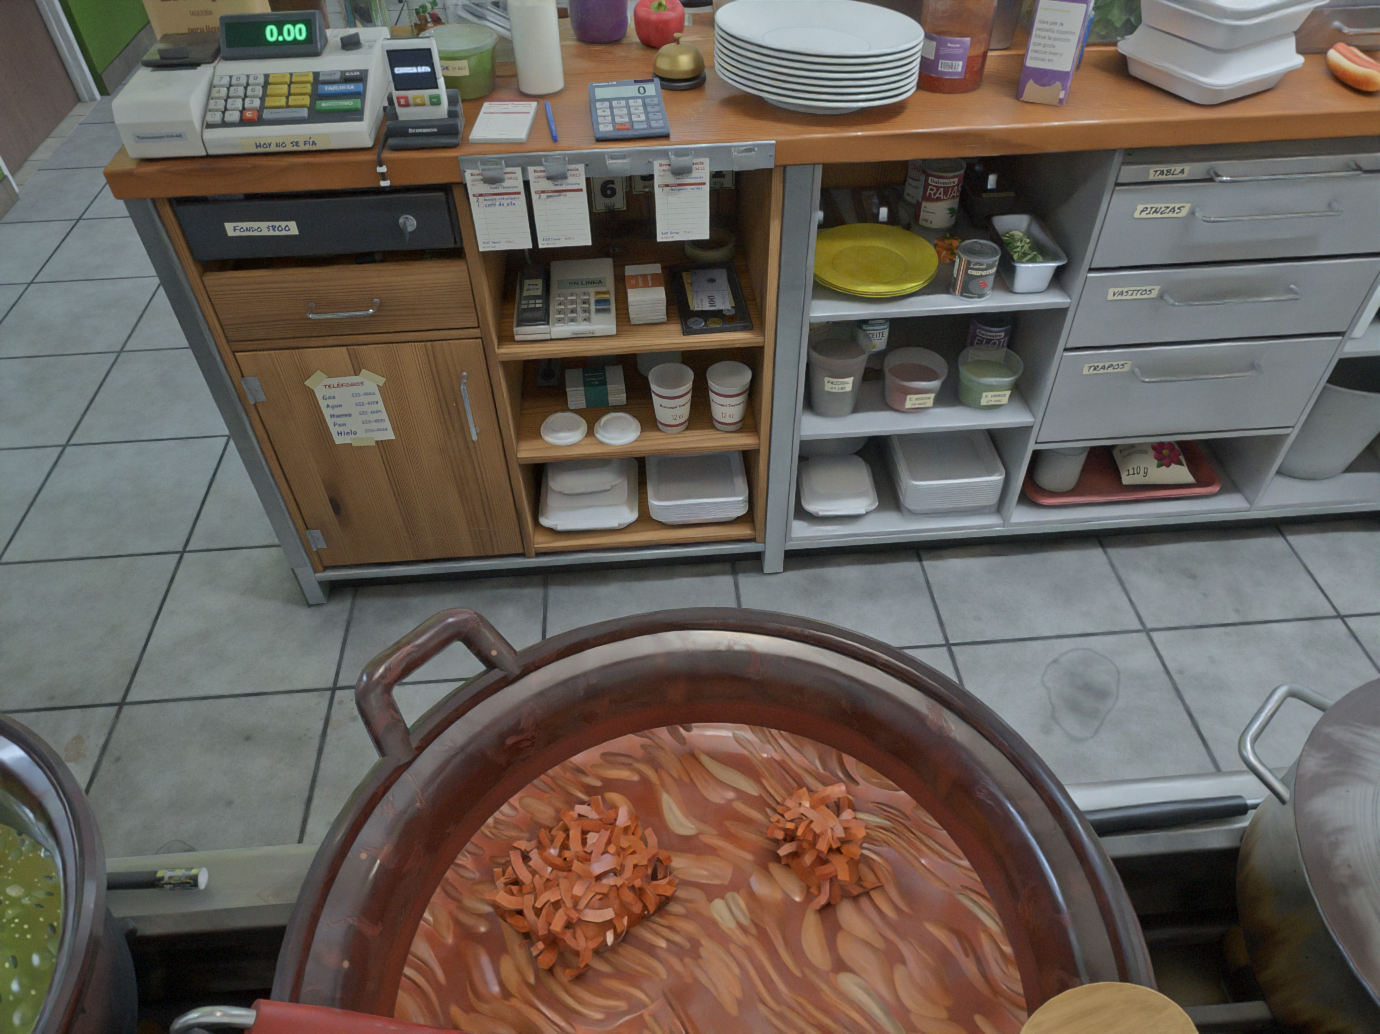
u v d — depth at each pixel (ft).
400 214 4.626
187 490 7.451
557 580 6.732
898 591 6.607
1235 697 5.956
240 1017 1.294
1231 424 6.033
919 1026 1.577
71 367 8.622
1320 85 4.772
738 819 1.839
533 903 1.694
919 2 4.958
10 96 11.376
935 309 5.274
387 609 6.573
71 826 1.638
